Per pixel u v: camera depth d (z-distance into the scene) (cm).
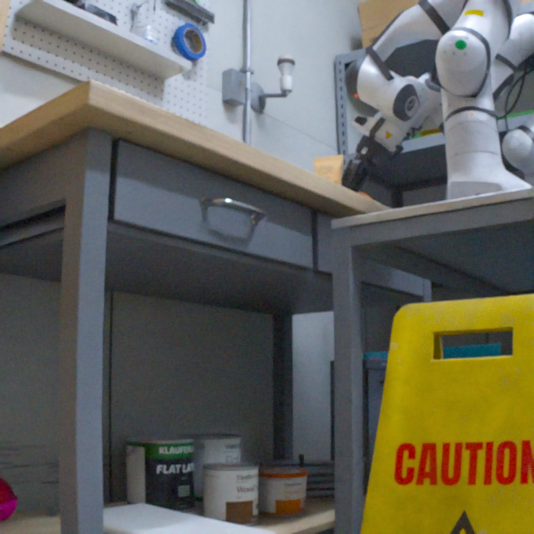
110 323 158.3
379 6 257.0
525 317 75.3
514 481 68.0
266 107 219.7
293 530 117.3
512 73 165.3
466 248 133.5
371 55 152.2
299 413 214.8
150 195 97.4
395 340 82.1
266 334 205.7
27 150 97.9
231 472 120.9
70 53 153.3
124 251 106.1
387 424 78.0
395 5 252.7
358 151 160.3
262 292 150.4
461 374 76.3
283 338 195.7
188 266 119.2
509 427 70.9
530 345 73.6
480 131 122.5
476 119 122.9
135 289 145.7
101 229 89.6
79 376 83.9
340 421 111.1
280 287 143.4
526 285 182.9
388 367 81.0
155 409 166.2
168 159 101.1
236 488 120.5
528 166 170.5
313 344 225.4
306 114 239.0
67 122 88.0
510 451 69.6
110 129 91.2
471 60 118.5
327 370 230.5
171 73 175.6
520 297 76.6
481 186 117.1
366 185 268.1
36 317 141.6
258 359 201.2
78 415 82.9
